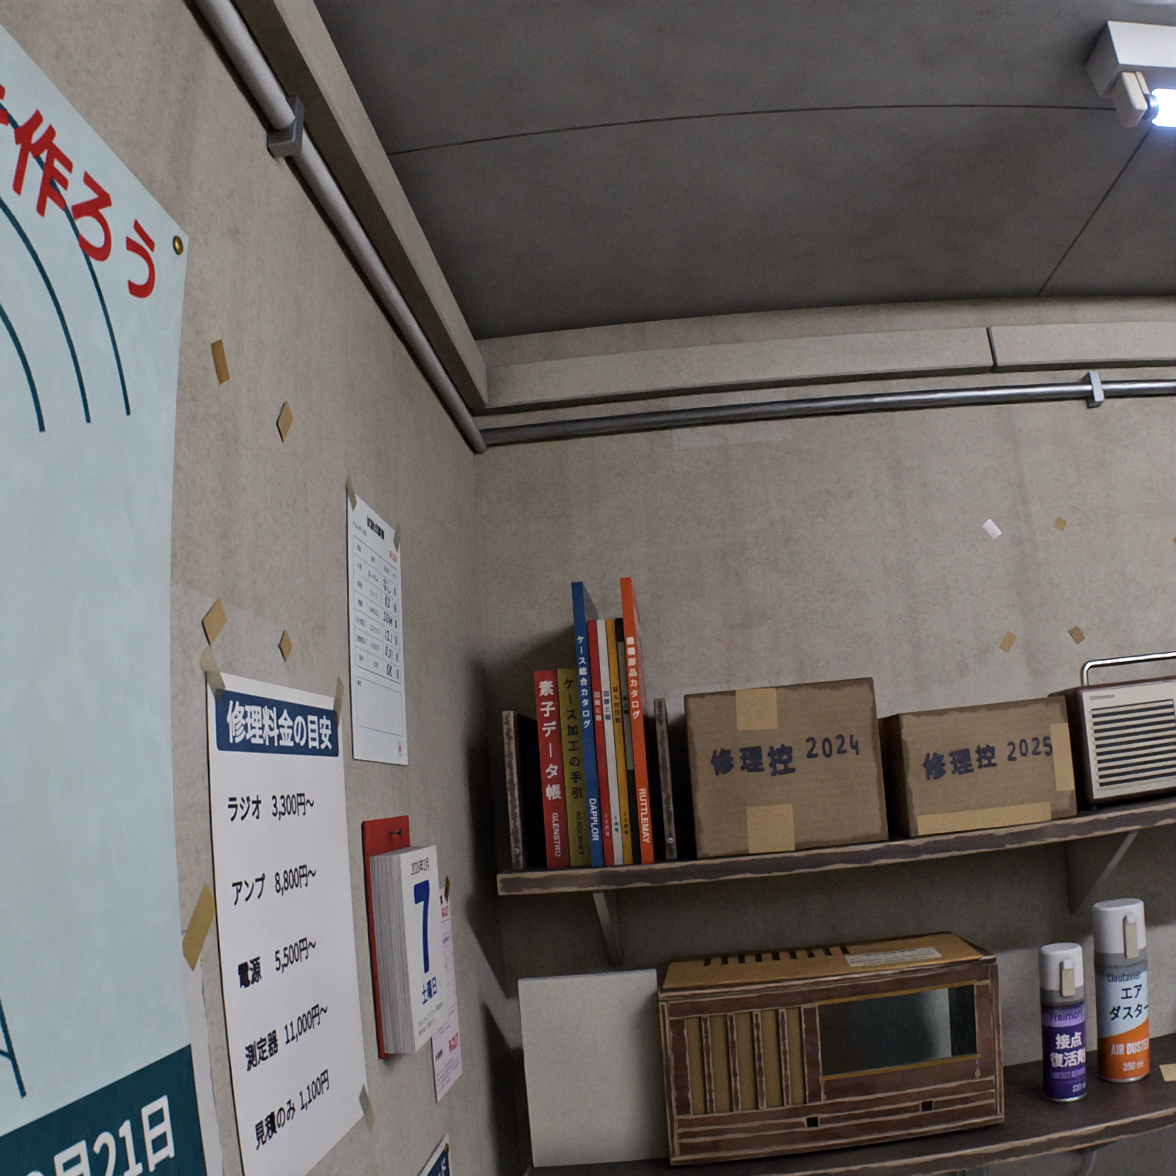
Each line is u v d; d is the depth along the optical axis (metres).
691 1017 0.963
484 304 1.242
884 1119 0.930
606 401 1.308
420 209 1.010
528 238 1.091
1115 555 1.223
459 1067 0.909
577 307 1.273
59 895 0.334
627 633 1.026
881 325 1.303
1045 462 1.252
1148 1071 0.977
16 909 0.306
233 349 0.551
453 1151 0.849
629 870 0.974
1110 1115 0.886
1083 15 0.724
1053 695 1.092
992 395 1.252
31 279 0.343
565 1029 0.995
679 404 1.305
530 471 1.305
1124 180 0.989
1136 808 0.948
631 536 1.279
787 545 1.261
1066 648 1.208
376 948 0.702
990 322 1.292
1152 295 1.281
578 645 1.028
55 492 0.359
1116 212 1.060
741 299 1.280
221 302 0.535
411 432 0.979
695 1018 0.963
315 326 0.702
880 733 1.089
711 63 0.808
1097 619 1.211
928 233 1.120
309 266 0.693
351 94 0.715
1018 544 1.237
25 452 0.339
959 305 1.300
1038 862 1.165
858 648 1.231
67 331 0.370
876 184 1.013
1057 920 1.150
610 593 1.269
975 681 1.212
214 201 0.526
